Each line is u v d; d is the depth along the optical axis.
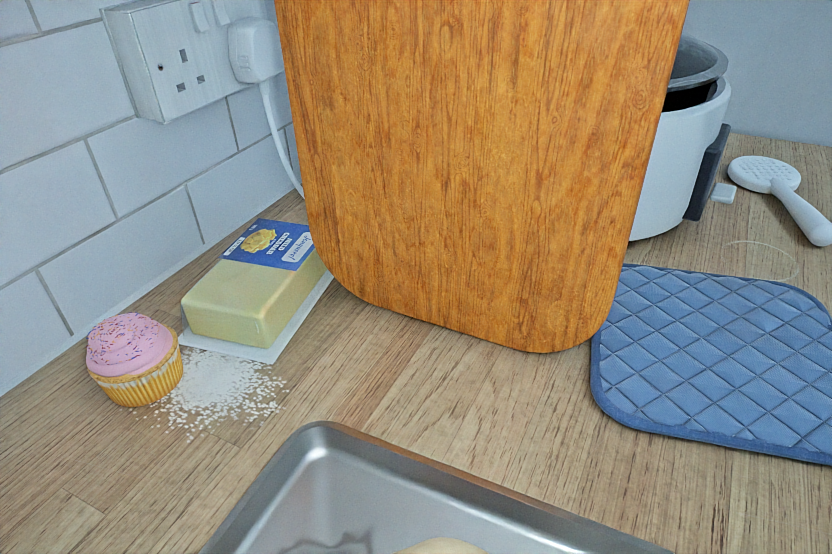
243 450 0.370
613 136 0.313
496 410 0.392
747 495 0.335
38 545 0.322
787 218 0.584
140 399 0.397
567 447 0.366
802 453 0.347
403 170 0.390
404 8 0.326
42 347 0.438
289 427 0.385
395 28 0.335
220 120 0.543
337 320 0.473
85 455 0.371
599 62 0.295
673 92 0.451
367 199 0.419
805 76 0.717
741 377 0.395
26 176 0.395
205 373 0.427
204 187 0.547
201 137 0.527
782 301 0.460
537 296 0.399
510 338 0.433
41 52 0.384
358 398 0.404
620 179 0.325
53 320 0.441
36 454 0.372
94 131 0.432
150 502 0.342
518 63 0.314
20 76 0.376
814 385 0.387
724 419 0.367
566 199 0.347
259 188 0.619
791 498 0.333
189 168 0.524
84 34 0.406
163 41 0.428
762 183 0.620
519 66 0.315
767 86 0.742
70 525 0.331
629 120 0.304
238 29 0.476
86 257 0.453
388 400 0.401
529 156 0.342
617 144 0.314
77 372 0.432
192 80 0.461
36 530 0.329
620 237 0.345
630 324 0.443
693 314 0.450
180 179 0.518
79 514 0.337
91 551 0.318
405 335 0.456
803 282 0.498
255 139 0.594
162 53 0.430
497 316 0.426
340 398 0.404
